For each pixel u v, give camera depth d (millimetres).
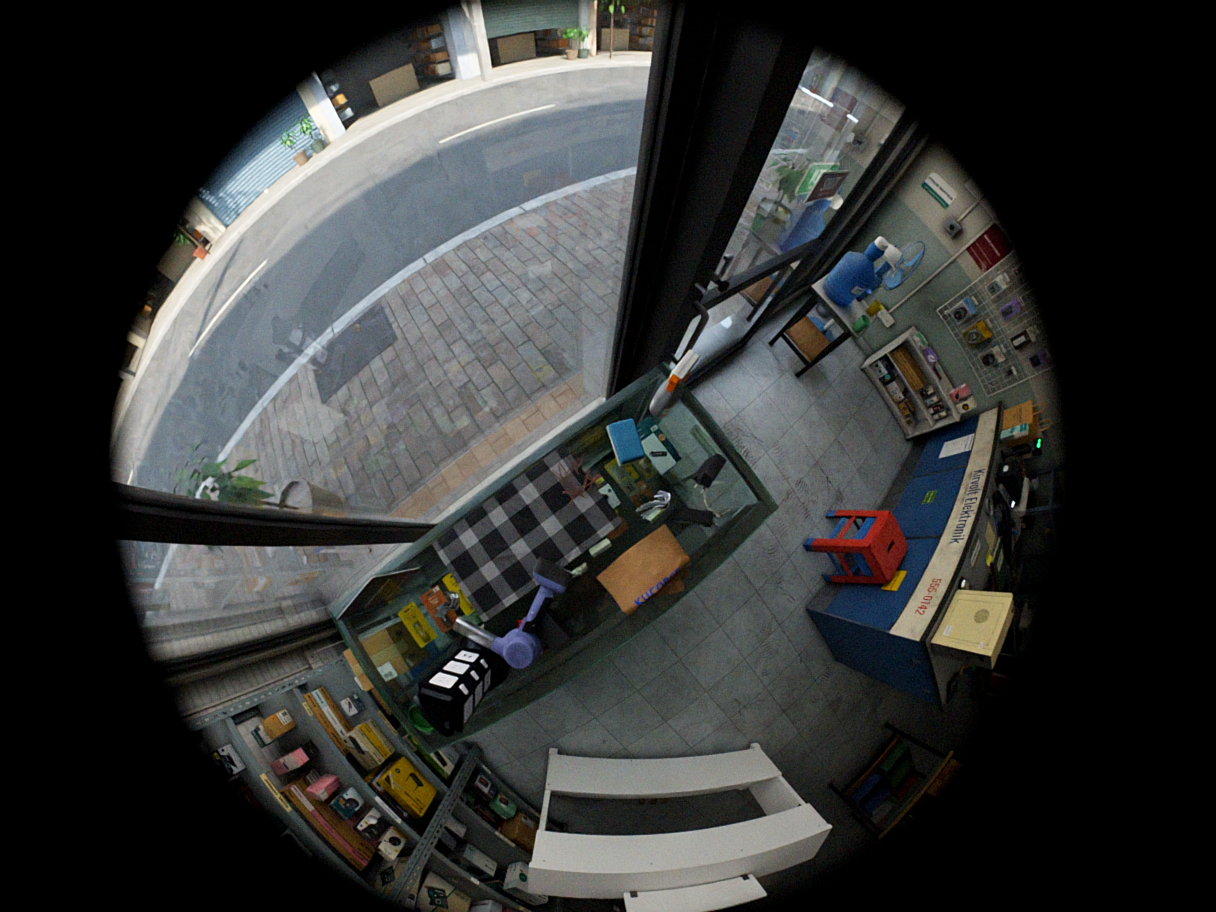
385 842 463
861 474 1693
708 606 1539
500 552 679
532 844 936
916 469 1520
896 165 668
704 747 1350
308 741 606
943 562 836
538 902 569
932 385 1384
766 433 1739
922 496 1288
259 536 429
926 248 927
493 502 701
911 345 1443
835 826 1039
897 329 1498
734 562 1587
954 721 1143
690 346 873
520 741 1363
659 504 681
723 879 484
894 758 971
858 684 1385
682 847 636
